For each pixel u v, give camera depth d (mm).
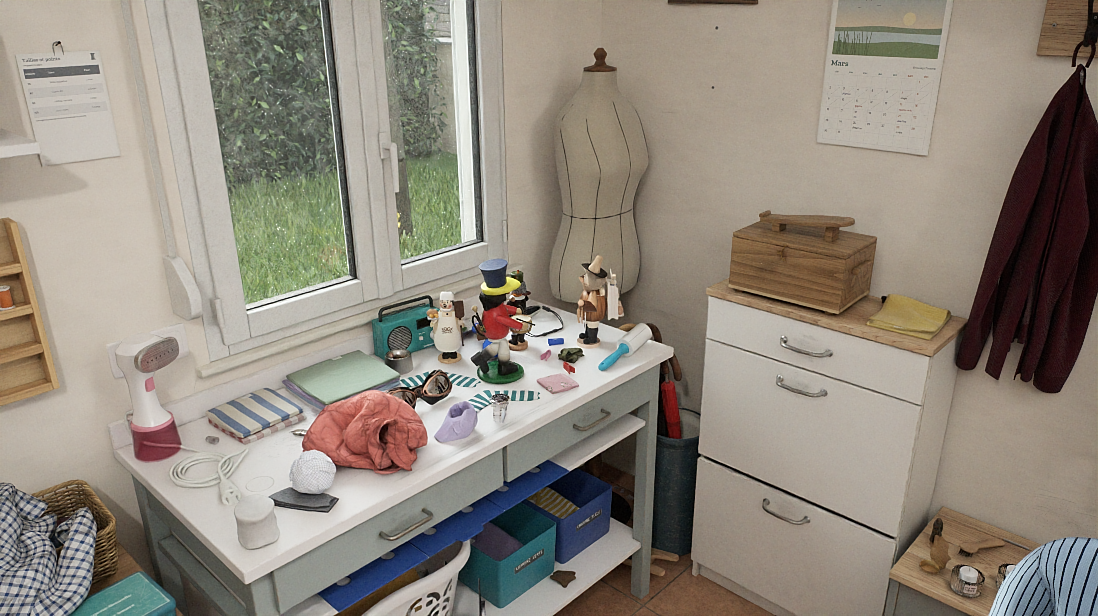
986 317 1979
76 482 1704
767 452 2318
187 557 1822
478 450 1785
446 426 1808
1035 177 1788
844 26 2096
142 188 1722
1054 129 1794
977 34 1896
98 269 1698
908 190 2104
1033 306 1953
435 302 2414
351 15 1958
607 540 2522
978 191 1988
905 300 2098
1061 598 628
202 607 2089
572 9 2525
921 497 2181
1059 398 1990
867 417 2068
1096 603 610
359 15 1959
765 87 2302
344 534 1583
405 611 1999
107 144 1646
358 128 2051
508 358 2085
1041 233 1815
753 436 2337
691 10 2398
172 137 1741
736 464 2409
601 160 2381
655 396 2334
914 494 2119
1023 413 2058
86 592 1434
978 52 1905
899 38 2011
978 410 2135
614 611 2538
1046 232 1807
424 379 2100
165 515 1769
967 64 1928
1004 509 2159
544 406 1967
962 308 2092
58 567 1455
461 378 2103
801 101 2240
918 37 1980
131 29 1606
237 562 1439
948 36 1940
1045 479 2065
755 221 2444
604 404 2130
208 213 1822
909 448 2012
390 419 1682
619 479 3172
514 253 2610
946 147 2011
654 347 2284
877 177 2151
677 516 2715
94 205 1662
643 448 2387
